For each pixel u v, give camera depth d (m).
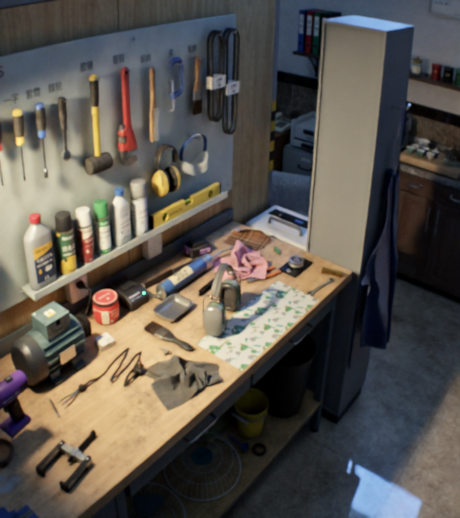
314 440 2.793
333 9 4.309
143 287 2.220
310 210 2.567
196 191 2.542
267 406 2.518
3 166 1.702
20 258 1.854
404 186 3.839
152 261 2.434
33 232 1.795
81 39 1.809
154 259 2.442
